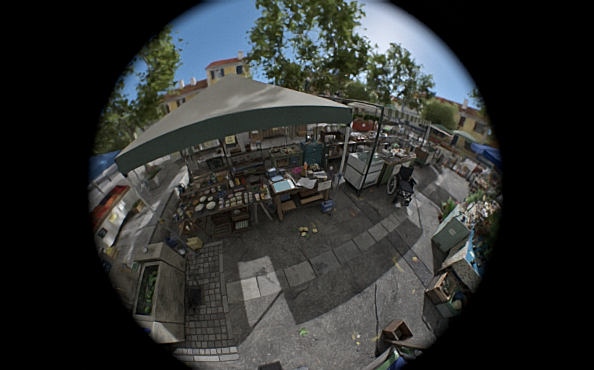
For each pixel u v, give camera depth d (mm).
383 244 2035
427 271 1379
